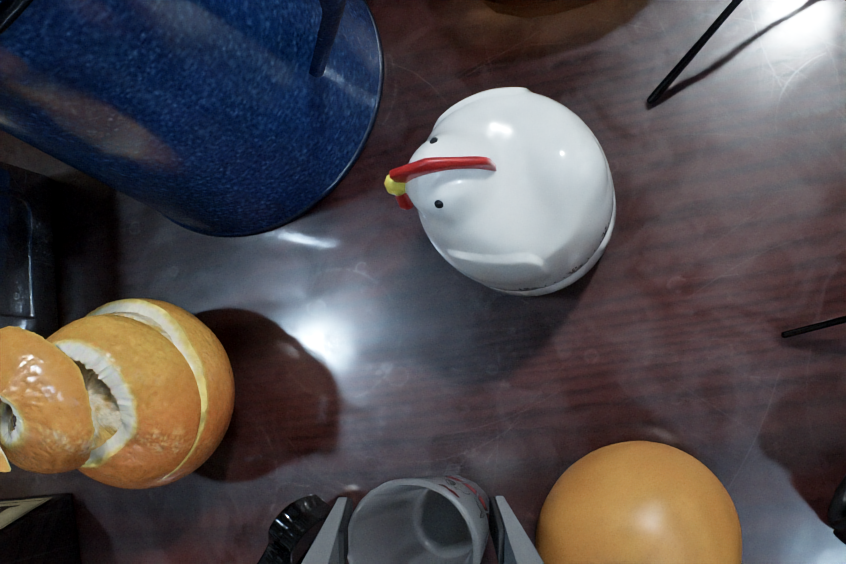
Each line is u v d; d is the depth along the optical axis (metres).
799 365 0.269
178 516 0.336
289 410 0.325
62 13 0.183
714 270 0.281
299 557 0.291
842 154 0.270
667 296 0.285
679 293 0.284
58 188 0.373
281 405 0.326
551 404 0.294
